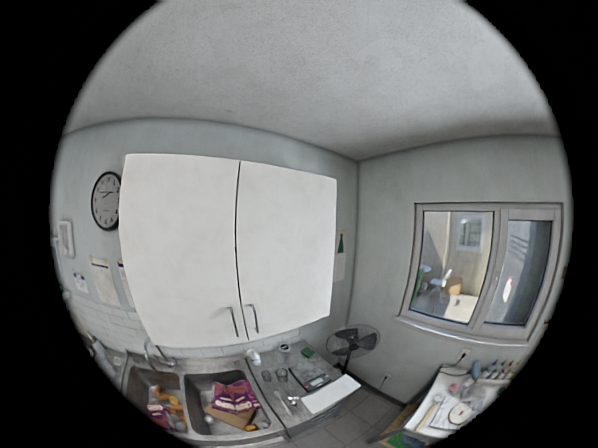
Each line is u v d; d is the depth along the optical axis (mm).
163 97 300
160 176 289
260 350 746
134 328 254
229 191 425
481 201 476
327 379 534
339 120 679
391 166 1001
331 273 674
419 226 860
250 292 458
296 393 431
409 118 546
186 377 304
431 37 106
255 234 477
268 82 412
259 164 479
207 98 425
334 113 621
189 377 322
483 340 240
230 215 429
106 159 221
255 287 470
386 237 1032
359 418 401
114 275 257
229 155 687
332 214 670
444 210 715
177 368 321
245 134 728
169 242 311
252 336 445
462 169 569
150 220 273
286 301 539
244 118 640
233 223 435
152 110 333
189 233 352
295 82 423
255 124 711
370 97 472
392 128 673
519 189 238
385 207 1050
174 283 308
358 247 1246
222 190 412
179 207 333
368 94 456
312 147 993
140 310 202
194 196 361
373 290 1075
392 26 130
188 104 418
